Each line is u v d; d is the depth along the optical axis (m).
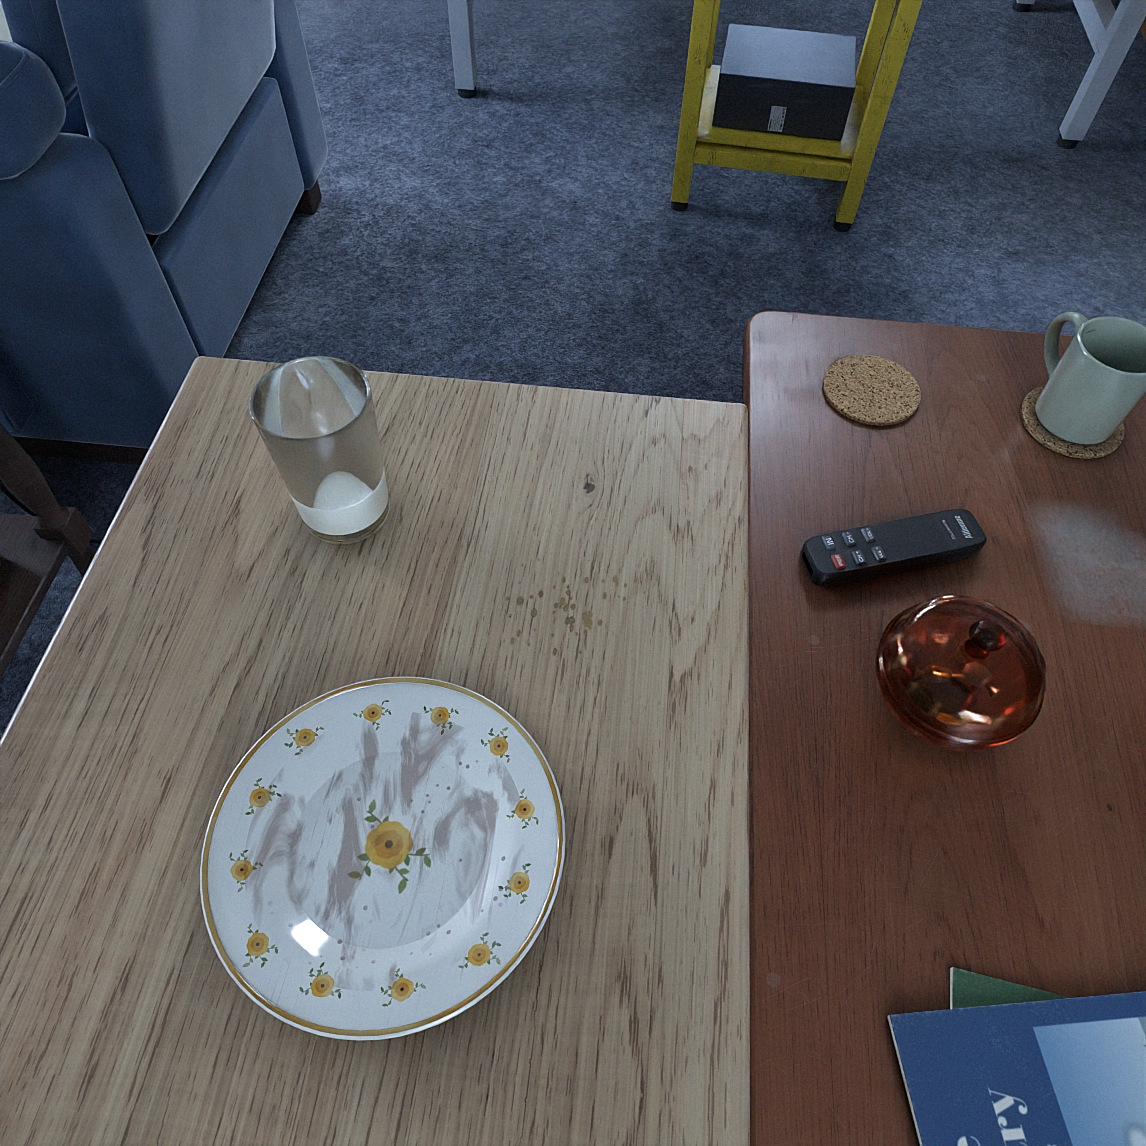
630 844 0.408
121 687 0.449
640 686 0.454
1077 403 0.836
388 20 2.239
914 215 1.802
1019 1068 0.562
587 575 0.492
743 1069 0.357
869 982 0.598
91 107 1.026
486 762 0.415
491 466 0.536
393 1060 0.357
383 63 2.117
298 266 1.680
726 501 0.523
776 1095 0.560
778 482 0.847
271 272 1.668
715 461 0.541
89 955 0.378
